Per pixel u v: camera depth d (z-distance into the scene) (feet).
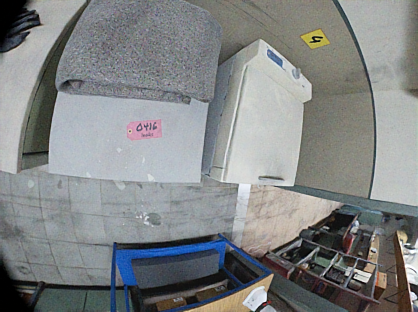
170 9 0.793
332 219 11.223
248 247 5.846
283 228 7.315
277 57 1.699
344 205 15.919
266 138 1.827
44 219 1.505
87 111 0.768
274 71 1.758
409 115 1.467
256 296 2.336
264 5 1.084
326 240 9.993
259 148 1.766
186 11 0.878
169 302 2.845
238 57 1.838
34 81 0.391
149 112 1.109
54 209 1.757
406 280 2.386
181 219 4.081
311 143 3.330
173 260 3.189
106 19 0.477
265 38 1.686
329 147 2.944
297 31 1.399
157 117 1.157
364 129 2.292
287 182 2.162
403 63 1.019
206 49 1.062
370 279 3.637
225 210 5.012
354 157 2.447
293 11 1.082
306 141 3.447
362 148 2.315
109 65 0.621
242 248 5.638
